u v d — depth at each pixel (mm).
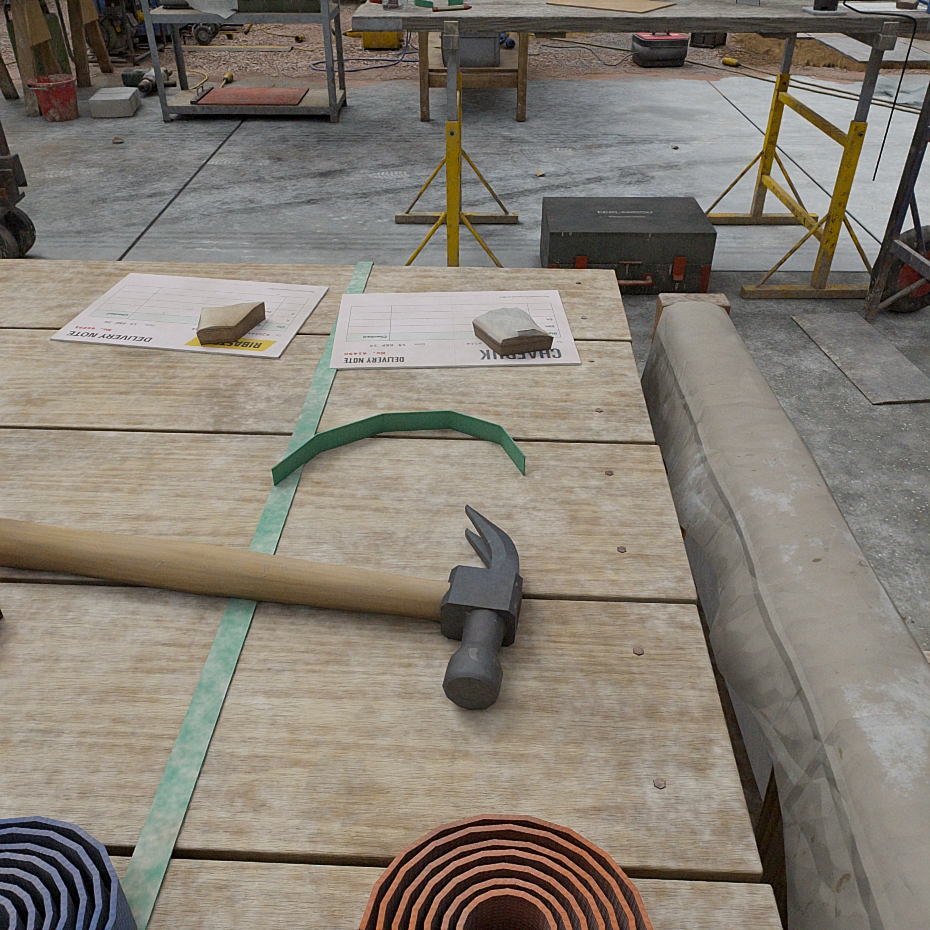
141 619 474
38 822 335
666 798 384
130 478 583
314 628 469
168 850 362
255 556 475
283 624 471
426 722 418
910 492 1827
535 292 829
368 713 422
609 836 369
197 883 352
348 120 4449
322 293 827
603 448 613
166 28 6166
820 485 600
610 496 567
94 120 4443
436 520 546
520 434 628
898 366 2265
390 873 317
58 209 3308
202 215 3255
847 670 459
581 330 767
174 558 476
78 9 4961
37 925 306
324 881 353
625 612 479
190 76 5342
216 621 473
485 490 572
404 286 846
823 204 3364
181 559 476
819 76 5360
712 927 338
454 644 459
